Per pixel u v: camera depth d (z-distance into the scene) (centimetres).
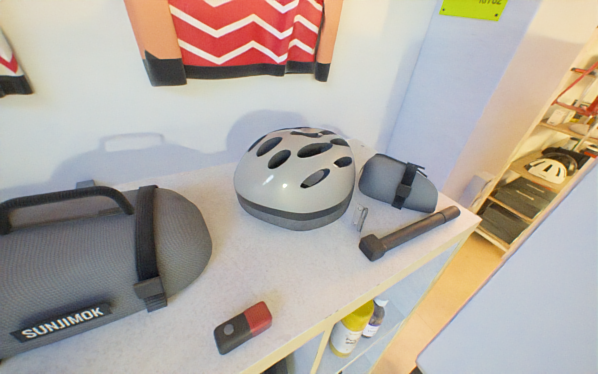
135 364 24.6
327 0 53.8
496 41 66.4
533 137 228.4
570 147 253.7
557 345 47.2
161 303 28.4
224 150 65.3
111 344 25.7
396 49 78.7
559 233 43.7
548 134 254.1
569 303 44.4
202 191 47.2
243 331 26.2
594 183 38.8
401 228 42.4
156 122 53.0
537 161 212.2
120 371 24.0
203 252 32.9
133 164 55.1
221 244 37.7
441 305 192.1
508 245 235.5
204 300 30.5
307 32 55.8
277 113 67.9
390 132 101.6
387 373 151.3
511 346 54.5
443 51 78.2
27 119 42.1
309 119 75.1
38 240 26.1
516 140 106.5
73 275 24.8
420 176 47.2
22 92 38.9
